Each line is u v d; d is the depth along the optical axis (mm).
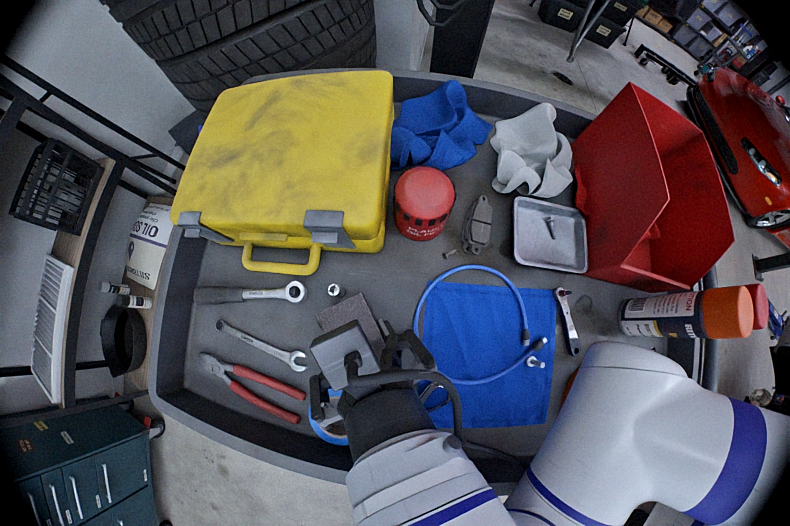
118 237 966
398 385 206
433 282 318
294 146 244
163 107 1051
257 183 236
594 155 302
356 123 248
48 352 404
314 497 875
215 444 929
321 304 321
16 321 357
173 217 233
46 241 519
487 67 1426
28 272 430
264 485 884
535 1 1793
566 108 318
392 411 162
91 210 569
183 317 300
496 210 344
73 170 571
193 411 240
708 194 197
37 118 338
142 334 901
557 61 1478
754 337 873
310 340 311
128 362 880
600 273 289
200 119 1116
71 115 502
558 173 323
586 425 126
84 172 605
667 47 1832
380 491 105
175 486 843
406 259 331
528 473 147
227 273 334
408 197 257
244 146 249
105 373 861
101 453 476
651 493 74
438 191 256
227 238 283
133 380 876
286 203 229
